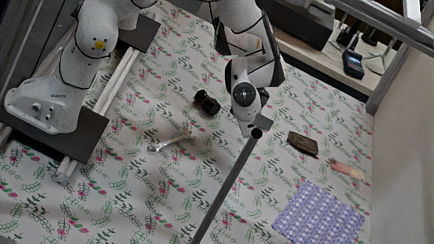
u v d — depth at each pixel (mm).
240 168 2576
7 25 5577
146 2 2979
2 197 2840
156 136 3476
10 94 3168
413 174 3443
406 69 4256
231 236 3194
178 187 3283
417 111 3776
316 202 3593
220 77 4059
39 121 3119
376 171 3933
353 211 3660
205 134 3638
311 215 3506
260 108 3290
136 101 3607
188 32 4265
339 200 3679
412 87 4017
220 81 4031
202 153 3522
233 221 3267
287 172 3683
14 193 2879
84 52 2988
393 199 3529
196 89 3885
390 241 3331
